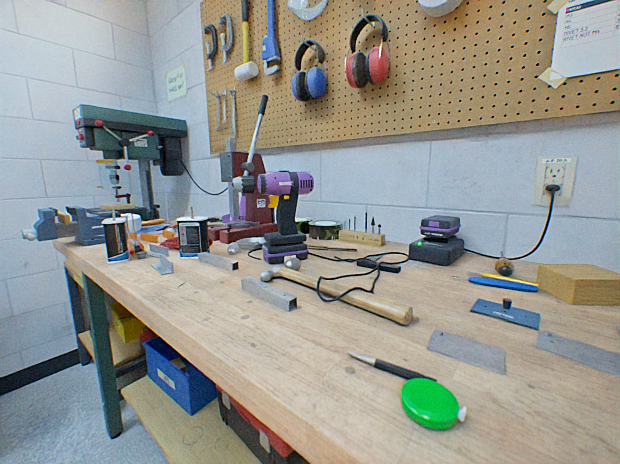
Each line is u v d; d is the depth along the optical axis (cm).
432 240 71.3
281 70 108.4
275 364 31.5
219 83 134.7
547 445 21.8
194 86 153.9
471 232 76.2
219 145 141.8
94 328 108.0
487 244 74.2
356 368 30.8
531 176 66.4
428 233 70.0
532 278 57.1
